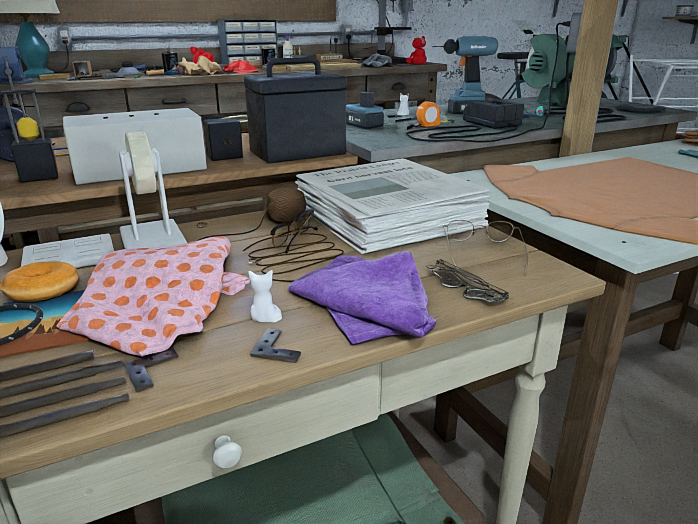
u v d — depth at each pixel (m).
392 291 0.732
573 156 1.514
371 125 1.584
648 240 0.946
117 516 1.361
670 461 1.525
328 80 1.198
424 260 0.918
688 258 1.014
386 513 1.075
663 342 2.057
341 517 1.034
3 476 0.512
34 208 1.044
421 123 1.603
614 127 1.689
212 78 2.657
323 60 3.409
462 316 0.746
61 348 0.676
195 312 0.707
